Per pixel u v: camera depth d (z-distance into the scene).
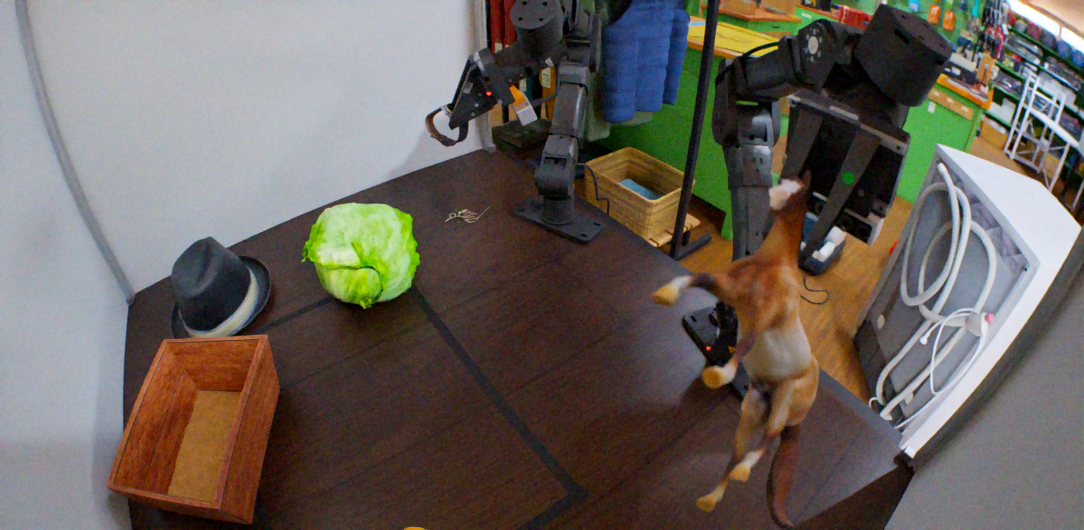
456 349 0.716
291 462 0.550
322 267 0.707
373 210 0.748
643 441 0.594
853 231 0.342
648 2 1.404
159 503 0.406
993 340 0.788
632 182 2.071
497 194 1.060
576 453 0.583
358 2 0.823
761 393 0.294
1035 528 0.134
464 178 1.119
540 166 0.866
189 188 0.795
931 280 1.108
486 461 0.573
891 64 0.267
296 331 0.737
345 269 0.712
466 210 1.006
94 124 0.572
